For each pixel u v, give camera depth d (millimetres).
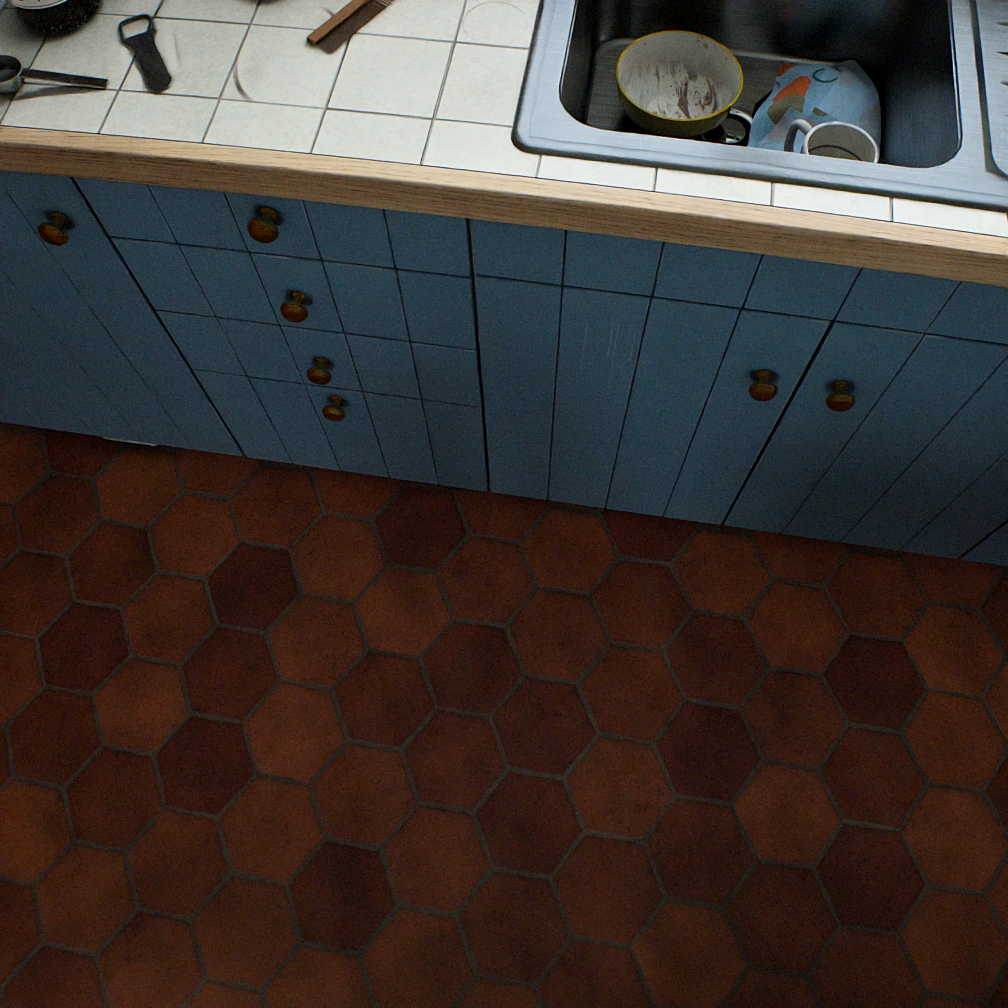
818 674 1553
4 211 1038
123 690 1567
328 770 1507
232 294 1127
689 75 1107
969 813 1456
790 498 1395
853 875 1424
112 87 890
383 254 1003
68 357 1358
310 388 1324
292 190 865
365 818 1476
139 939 1408
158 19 928
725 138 1088
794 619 1592
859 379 1071
